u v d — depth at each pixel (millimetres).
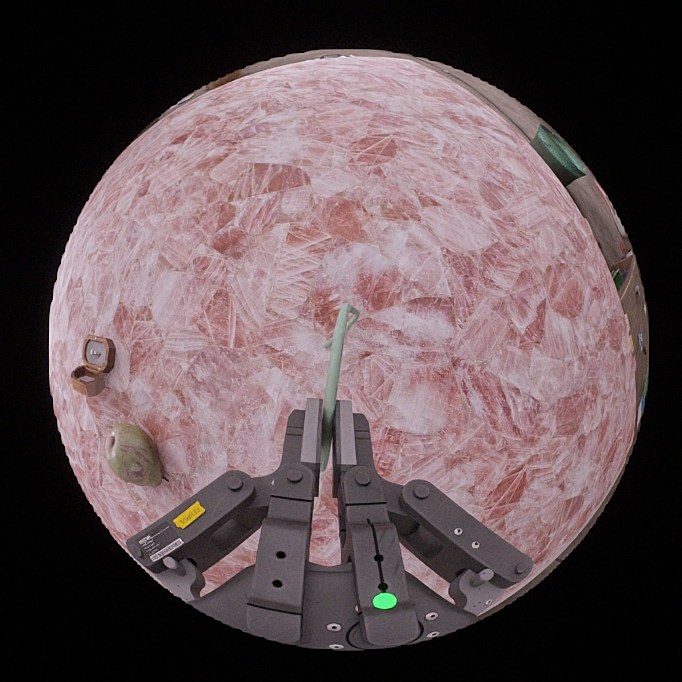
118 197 313
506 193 374
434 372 330
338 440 104
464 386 331
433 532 74
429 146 369
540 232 373
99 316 295
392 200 349
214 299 315
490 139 392
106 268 302
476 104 411
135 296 304
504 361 340
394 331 330
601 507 563
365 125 363
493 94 1692
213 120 344
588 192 1620
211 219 324
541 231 373
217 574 273
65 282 286
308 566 61
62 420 260
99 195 308
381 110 372
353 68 393
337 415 115
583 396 351
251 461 300
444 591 298
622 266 1266
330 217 338
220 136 340
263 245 327
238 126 345
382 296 333
